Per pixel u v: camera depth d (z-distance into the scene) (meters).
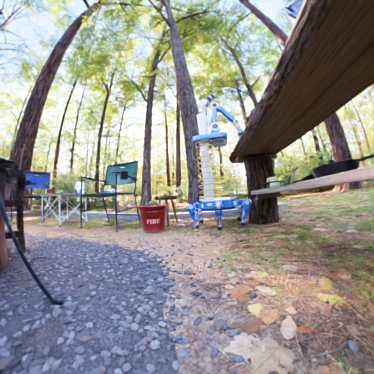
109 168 2.011
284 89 0.419
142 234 1.186
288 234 0.721
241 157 1.373
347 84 0.282
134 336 0.179
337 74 0.262
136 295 0.335
